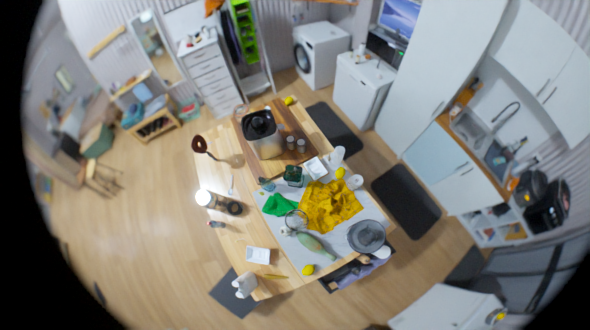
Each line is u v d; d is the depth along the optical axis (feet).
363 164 6.071
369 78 4.997
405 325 1.463
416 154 5.120
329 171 2.952
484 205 2.965
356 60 5.302
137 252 2.214
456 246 3.642
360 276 1.763
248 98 7.977
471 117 3.951
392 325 1.696
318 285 3.210
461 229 4.062
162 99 5.604
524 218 1.831
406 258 3.705
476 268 2.685
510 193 2.309
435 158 4.407
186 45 4.333
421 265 3.431
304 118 3.706
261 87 7.588
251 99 7.940
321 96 8.221
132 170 4.624
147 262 2.149
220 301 1.875
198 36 4.915
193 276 2.610
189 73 4.888
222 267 3.197
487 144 3.318
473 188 3.302
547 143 1.883
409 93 4.473
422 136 4.622
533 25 1.255
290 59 9.314
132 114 4.488
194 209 4.380
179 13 4.267
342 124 7.157
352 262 1.989
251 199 2.523
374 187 5.458
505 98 3.000
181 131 6.466
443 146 4.007
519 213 2.063
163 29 4.237
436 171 4.510
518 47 1.774
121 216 2.929
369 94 5.212
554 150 1.634
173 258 2.823
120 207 3.187
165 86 5.746
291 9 7.070
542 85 1.493
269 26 7.113
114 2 1.961
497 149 3.184
